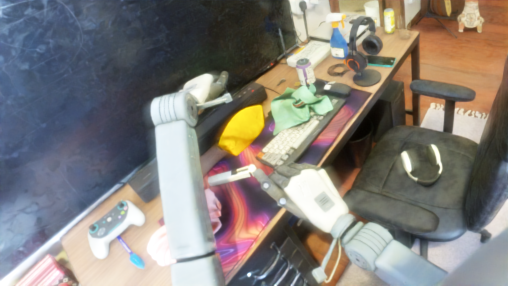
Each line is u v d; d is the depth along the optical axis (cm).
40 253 40.3
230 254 52.5
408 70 245.2
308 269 87.1
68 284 37.0
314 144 87.2
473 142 114.6
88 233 46.1
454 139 116.1
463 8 318.0
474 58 254.9
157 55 73.7
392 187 96.1
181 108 47.9
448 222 82.5
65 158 47.1
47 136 43.3
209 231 40.6
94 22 54.7
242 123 84.3
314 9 161.5
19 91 37.8
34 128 40.5
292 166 61.3
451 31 304.7
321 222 51.4
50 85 44.6
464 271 10.2
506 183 57.5
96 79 56.1
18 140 36.9
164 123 46.2
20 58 38.0
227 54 100.4
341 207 55.6
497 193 59.1
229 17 99.1
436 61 254.9
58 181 44.6
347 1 403.9
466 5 292.0
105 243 46.0
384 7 296.8
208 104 57.2
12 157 35.3
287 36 131.7
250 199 67.7
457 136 118.3
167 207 37.8
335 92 107.9
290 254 76.7
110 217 51.7
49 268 36.7
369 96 108.4
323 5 168.9
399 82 166.0
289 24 131.8
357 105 104.0
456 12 306.3
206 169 76.1
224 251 53.0
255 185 72.1
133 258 43.9
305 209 52.1
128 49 64.7
